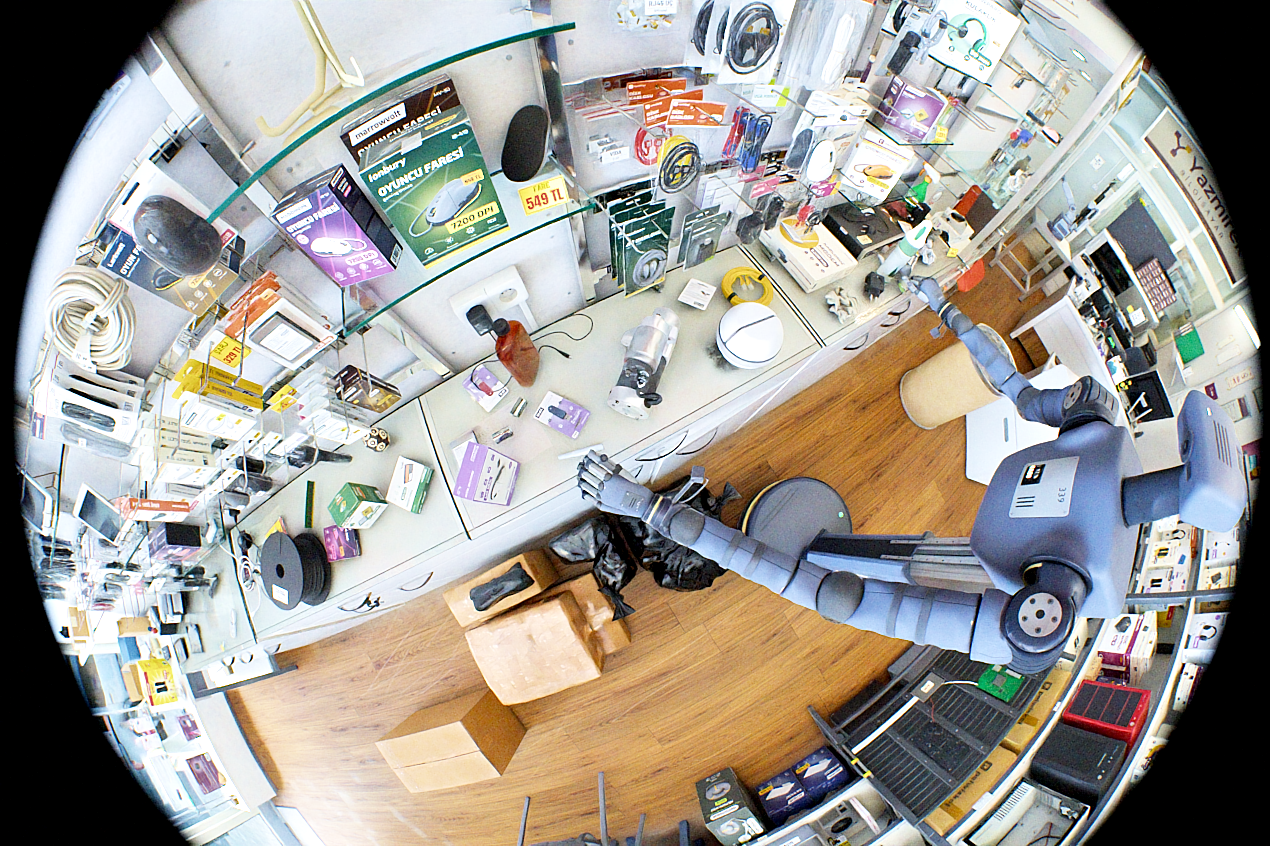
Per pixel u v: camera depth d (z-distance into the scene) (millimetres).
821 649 1434
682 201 733
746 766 1224
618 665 1434
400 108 252
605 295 935
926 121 508
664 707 1361
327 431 517
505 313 784
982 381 1225
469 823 1024
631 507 630
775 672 1407
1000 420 1475
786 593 519
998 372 642
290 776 885
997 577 348
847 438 1781
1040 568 242
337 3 111
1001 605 255
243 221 243
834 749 1220
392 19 169
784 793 1027
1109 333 1199
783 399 1606
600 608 1390
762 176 757
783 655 1435
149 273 122
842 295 861
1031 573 271
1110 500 183
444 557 778
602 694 1383
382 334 606
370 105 251
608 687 1396
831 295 844
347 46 165
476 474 556
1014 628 221
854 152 702
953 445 1763
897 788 622
